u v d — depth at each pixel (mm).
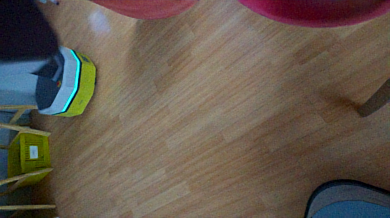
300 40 828
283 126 807
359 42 717
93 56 1752
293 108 799
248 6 90
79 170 1566
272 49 886
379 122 651
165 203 1061
